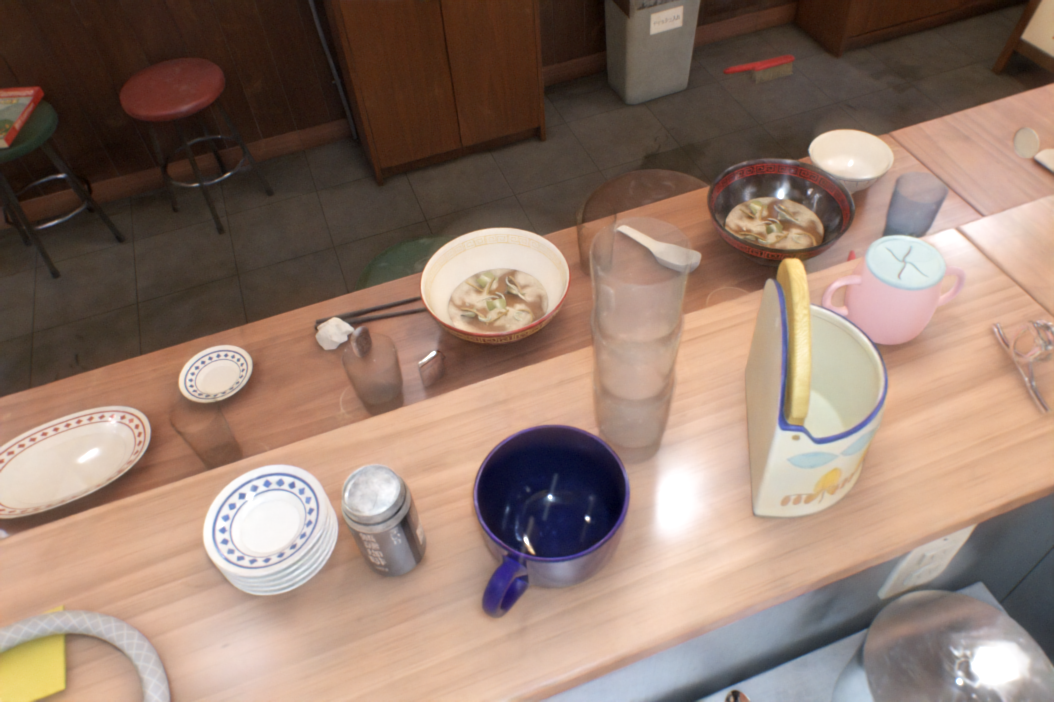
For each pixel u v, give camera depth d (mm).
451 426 766
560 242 1259
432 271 1124
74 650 648
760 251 1105
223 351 1133
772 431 612
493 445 749
